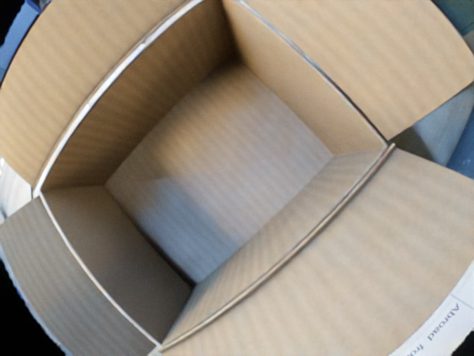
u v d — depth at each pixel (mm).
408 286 102
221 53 323
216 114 342
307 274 157
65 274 162
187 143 339
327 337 111
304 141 339
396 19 126
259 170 336
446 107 347
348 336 103
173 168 337
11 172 339
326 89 205
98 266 201
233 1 201
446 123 345
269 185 335
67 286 155
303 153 338
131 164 337
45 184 193
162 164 337
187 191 335
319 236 176
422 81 139
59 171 206
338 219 175
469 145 327
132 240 298
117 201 333
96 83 185
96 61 175
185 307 255
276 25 194
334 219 178
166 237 330
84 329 135
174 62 253
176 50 237
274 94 343
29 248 142
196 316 197
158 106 304
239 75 345
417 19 115
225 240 330
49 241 169
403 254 120
